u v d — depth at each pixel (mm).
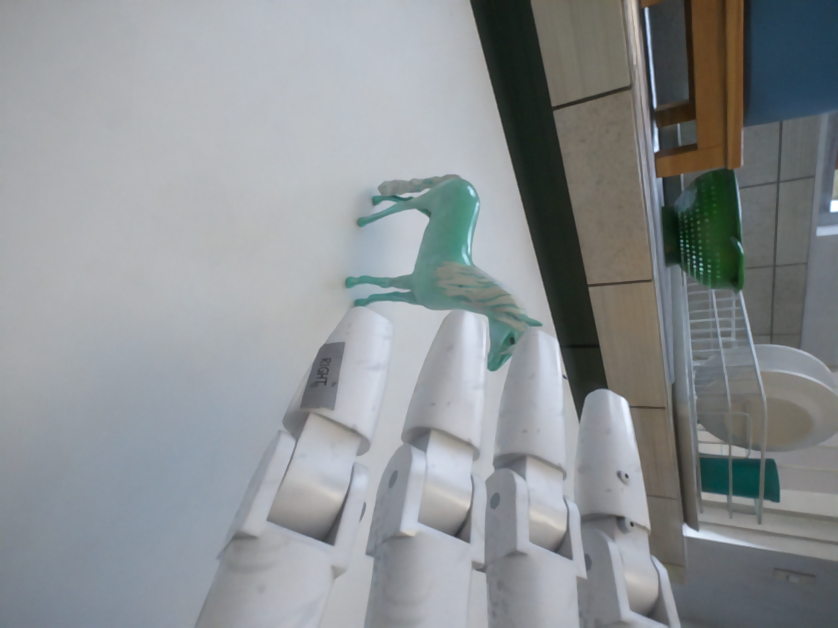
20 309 96
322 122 183
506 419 90
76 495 103
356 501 61
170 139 127
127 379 114
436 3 283
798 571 1605
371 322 80
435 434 76
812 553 1536
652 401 585
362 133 207
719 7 473
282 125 164
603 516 86
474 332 92
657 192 603
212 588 51
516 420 88
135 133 119
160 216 124
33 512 96
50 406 100
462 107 308
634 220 453
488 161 344
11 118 97
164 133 126
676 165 577
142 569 114
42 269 100
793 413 723
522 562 70
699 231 642
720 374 791
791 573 1617
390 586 59
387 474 76
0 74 96
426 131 260
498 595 69
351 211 196
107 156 113
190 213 131
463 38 317
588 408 103
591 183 447
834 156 889
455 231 169
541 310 445
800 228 942
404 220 233
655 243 543
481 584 286
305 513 59
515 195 396
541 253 554
